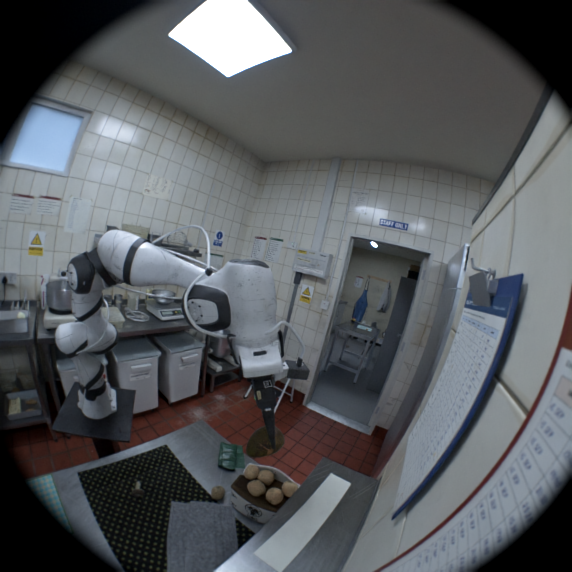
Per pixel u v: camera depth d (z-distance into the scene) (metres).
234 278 0.357
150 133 1.453
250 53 0.847
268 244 2.797
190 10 0.460
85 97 0.786
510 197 0.179
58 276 1.025
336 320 5.945
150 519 0.320
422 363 1.633
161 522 0.327
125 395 0.777
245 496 0.440
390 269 5.677
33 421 0.643
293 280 2.619
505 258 0.190
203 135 1.929
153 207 1.791
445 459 0.155
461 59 0.519
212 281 0.373
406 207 1.978
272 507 0.420
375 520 0.249
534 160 0.107
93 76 0.728
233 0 0.423
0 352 0.687
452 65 0.590
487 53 0.391
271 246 2.774
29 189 0.737
